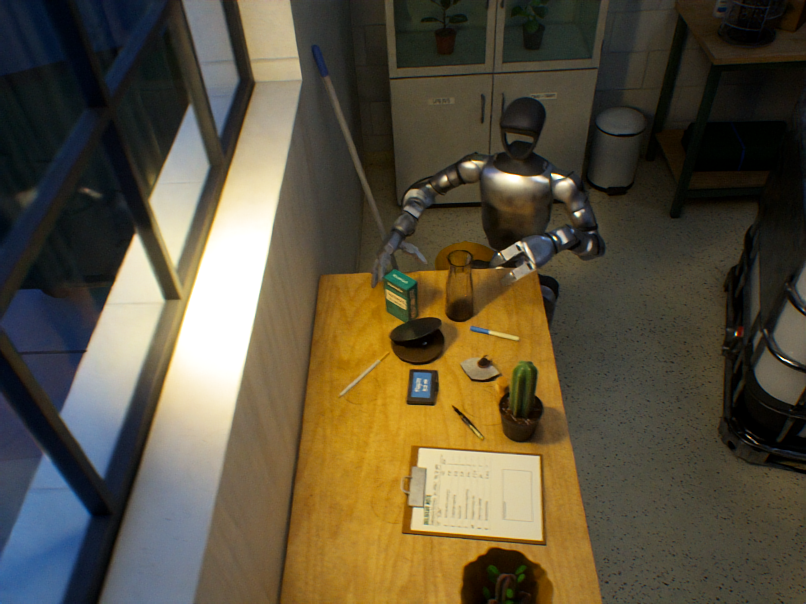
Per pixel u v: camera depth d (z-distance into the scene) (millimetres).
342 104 2941
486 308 1987
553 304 2248
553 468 1617
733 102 3711
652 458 2598
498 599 1218
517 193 1995
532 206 2005
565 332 3057
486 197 2055
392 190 3860
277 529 1466
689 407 2746
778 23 3044
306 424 1746
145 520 1028
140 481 1075
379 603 1426
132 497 1056
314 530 1546
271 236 1496
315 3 2251
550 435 1680
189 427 1140
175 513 1033
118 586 961
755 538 2362
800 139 2305
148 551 994
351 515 1566
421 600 1425
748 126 3549
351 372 1854
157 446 1118
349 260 3023
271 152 1696
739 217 3523
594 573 1442
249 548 1239
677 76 3612
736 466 2554
